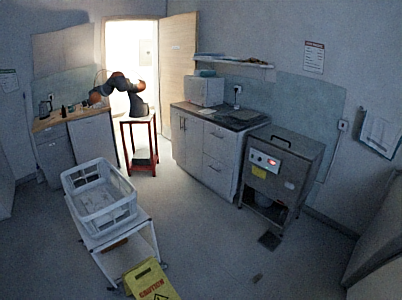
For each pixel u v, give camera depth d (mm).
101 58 2510
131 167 2531
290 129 1925
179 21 2466
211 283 1338
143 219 1155
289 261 1472
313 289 1133
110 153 2556
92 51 2124
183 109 2248
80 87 2464
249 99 2213
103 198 1260
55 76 2128
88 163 1325
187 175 2650
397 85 936
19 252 1226
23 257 1193
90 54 2123
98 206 1187
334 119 1527
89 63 2166
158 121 3760
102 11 2159
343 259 1322
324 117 1602
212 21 2236
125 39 4100
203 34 2426
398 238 732
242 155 1939
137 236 1505
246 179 1873
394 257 769
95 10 2072
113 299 1106
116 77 1735
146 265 897
